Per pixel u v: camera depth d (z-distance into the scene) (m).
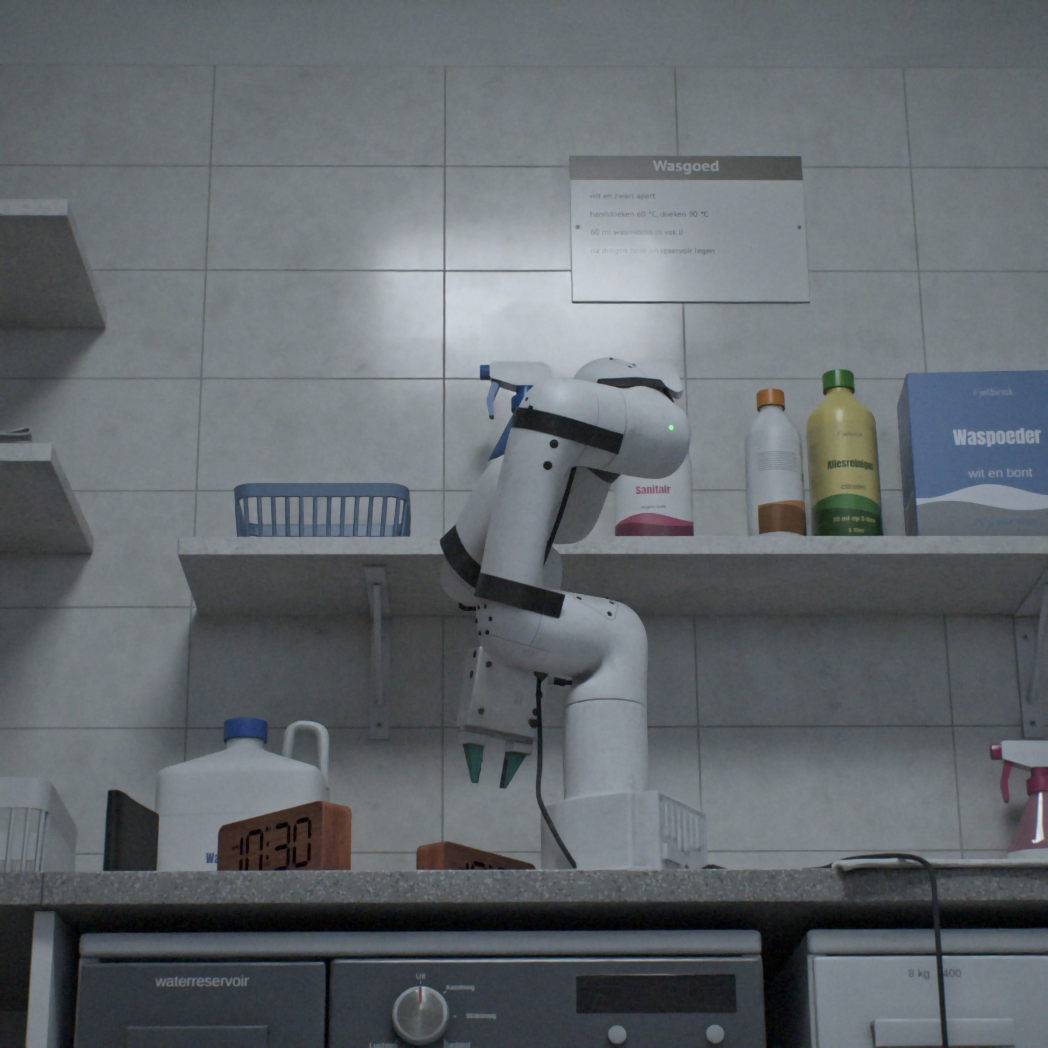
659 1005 2.039
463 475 2.858
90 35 3.073
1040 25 3.107
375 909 2.073
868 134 3.035
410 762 2.731
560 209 2.988
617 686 2.185
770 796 2.725
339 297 2.938
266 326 2.922
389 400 2.891
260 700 2.753
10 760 2.722
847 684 2.775
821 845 2.706
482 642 2.183
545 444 2.151
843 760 2.742
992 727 2.760
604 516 2.843
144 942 2.052
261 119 3.025
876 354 2.926
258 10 3.091
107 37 3.072
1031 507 2.685
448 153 3.013
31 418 2.873
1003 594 2.734
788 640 2.792
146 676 2.761
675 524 2.691
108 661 2.766
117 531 2.823
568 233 2.976
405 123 3.027
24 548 2.792
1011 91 3.062
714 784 2.729
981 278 2.966
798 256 2.967
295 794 2.546
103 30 3.076
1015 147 3.033
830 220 2.990
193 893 2.047
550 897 2.052
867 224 2.989
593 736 2.168
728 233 2.976
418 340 2.920
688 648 2.786
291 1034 2.023
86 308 2.861
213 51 3.068
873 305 2.949
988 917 2.134
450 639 2.784
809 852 2.703
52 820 2.427
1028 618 2.802
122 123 3.019
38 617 2.783
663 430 2.204
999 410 2.729
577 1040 2.028
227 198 2.984
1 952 2.262
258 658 2.771
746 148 3.024
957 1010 2.042
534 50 3.078
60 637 2.775
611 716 2.174
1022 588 2.714
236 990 2.036
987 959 2.058
